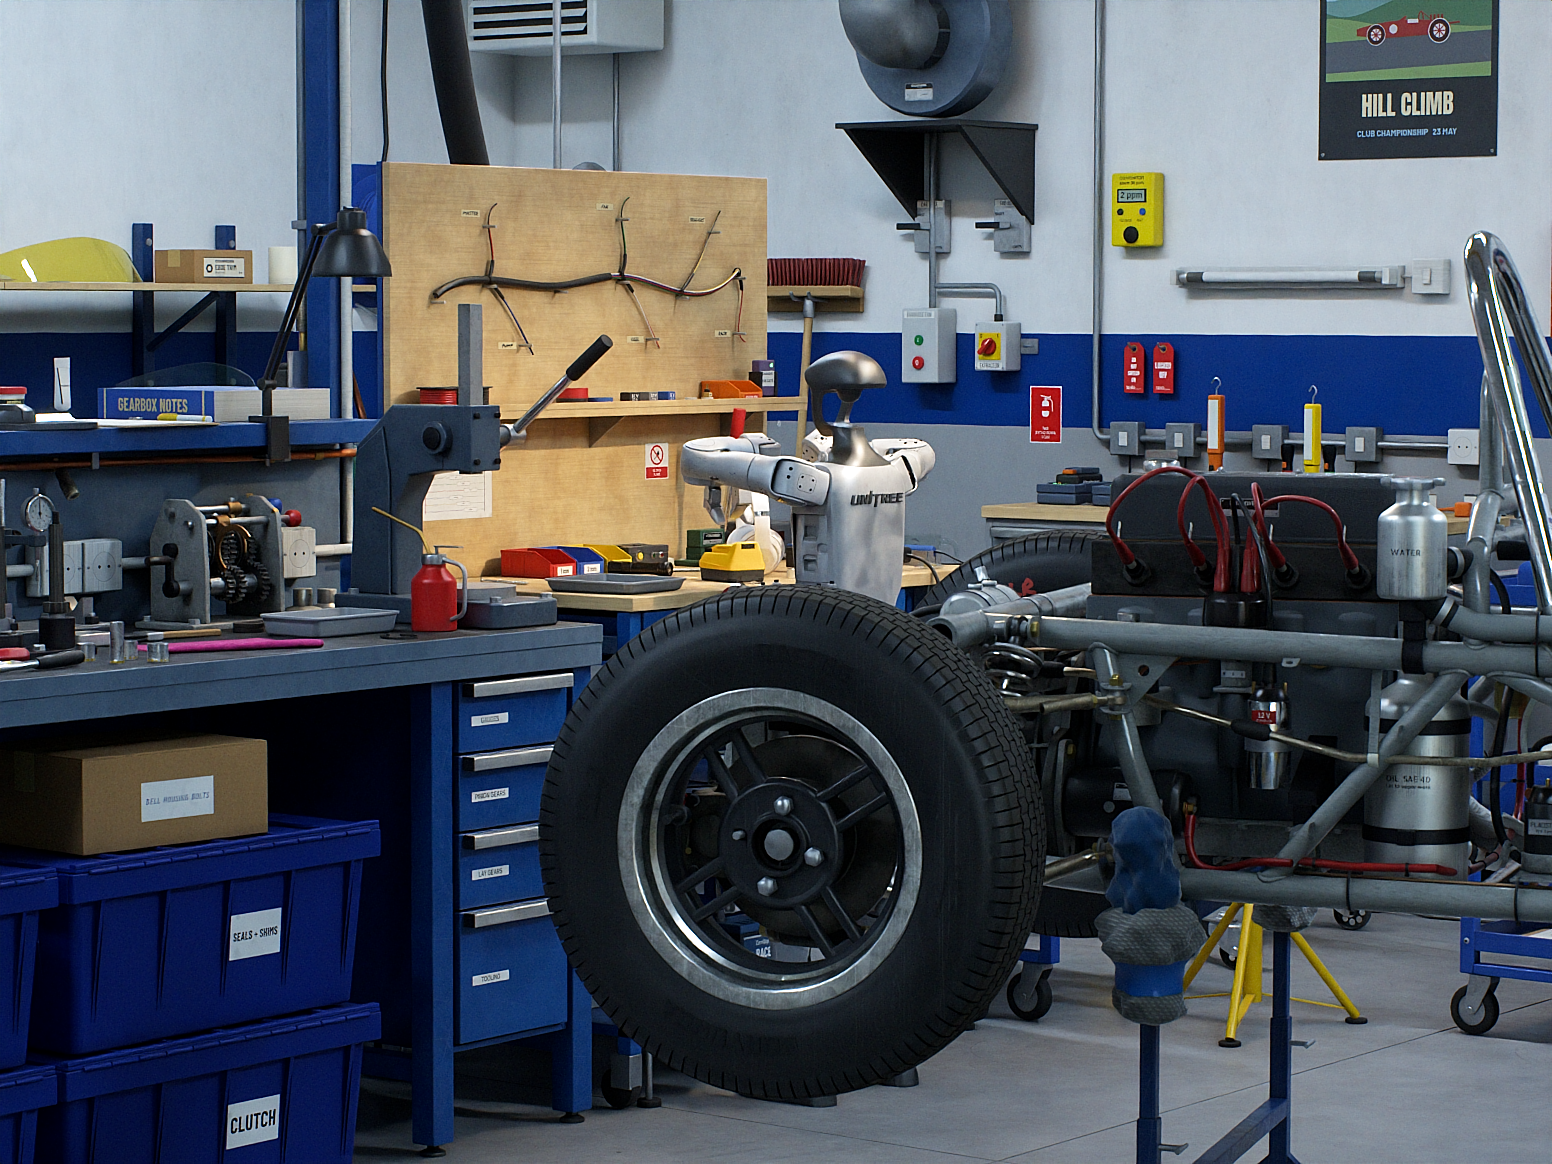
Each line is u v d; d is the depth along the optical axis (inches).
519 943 263.44
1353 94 389.80
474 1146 261.73
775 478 272.67
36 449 253.27
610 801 179.42
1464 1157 258.74
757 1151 260.29
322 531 280.64
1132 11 405.12
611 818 179.47
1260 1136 206.21
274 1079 243.83
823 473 273.02
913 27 401.84
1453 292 384.37
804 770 181.08
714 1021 178.32
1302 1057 293.31
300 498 278.78
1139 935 182.75
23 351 400.96
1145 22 404.23
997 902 173.98
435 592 260.00
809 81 430.97
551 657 263.52
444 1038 258.05
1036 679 199.21
